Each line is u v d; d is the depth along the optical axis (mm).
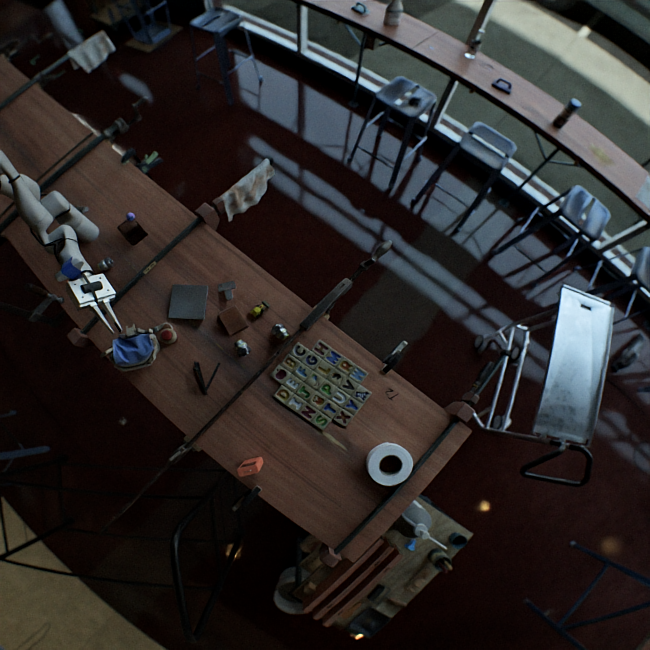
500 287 2581
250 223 2658
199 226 1483
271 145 2869
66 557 1888
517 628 1813
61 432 2163
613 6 3167
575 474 2180
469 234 2696
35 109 1681
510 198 2676
